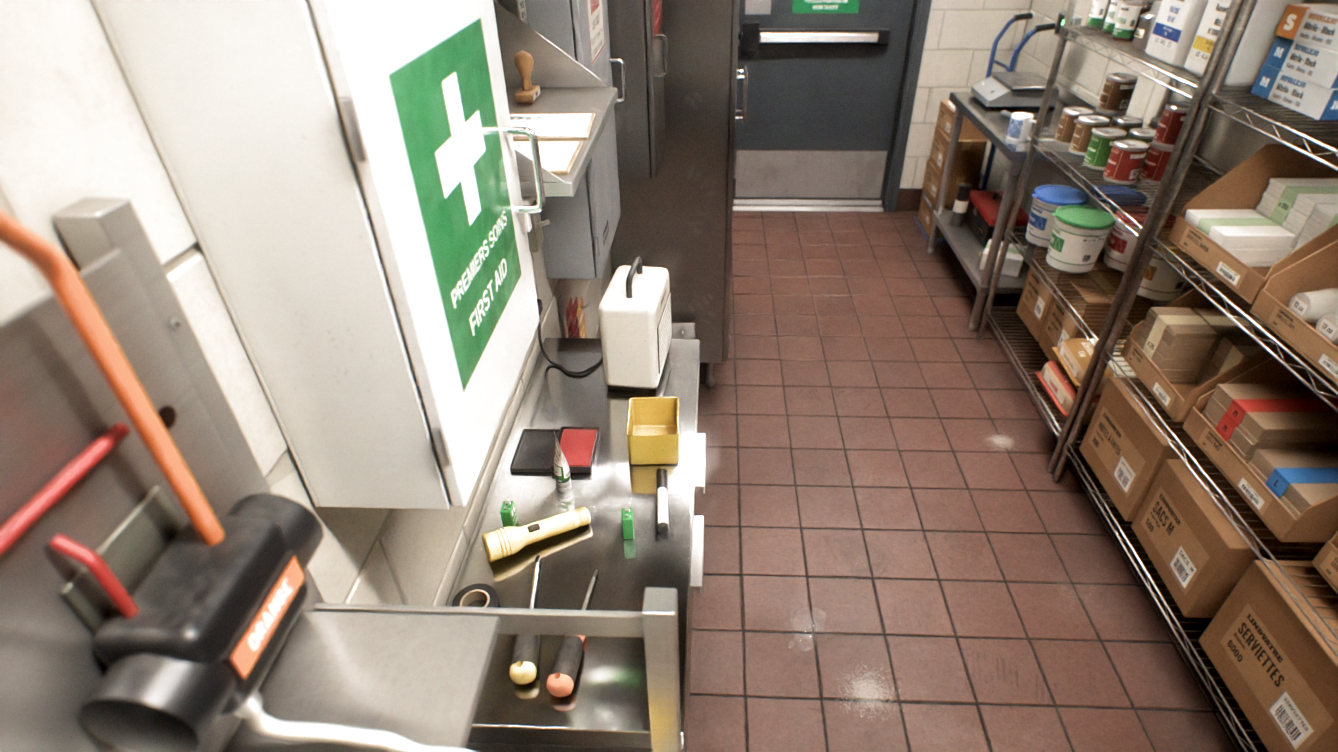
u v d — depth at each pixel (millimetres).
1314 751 1450
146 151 476
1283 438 1660
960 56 3986
